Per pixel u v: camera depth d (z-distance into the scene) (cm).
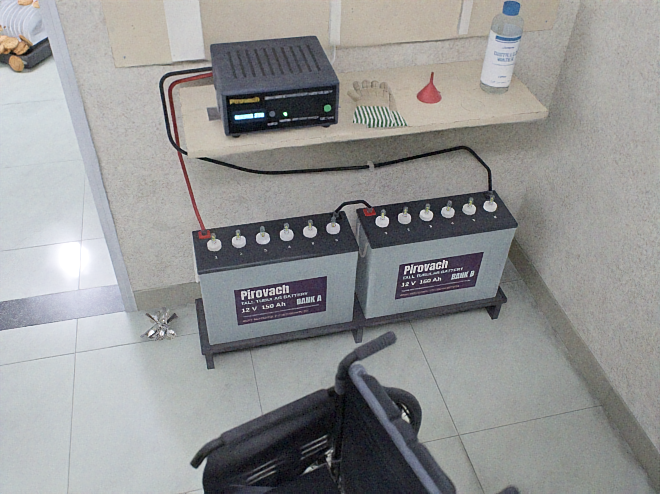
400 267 214.0
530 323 242.4
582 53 201.8
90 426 206.5
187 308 243.9
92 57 175.5
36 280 252.8
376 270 212.3
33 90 358.7
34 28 375.6
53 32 168.0
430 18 189.5
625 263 195.9
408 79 192.6
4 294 247.0
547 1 194.8
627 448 205.0
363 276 221.8
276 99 161.9
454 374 224.5
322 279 209.1
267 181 217.4
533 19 197.8
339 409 137.6
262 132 169.9
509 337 237.2
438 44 197.7
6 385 217.0
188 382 219.6
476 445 204.6
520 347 233.9
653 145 176.8
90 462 197.4
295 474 152.6
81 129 188.0
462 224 212.5
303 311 217.4
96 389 216.7
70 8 165.8
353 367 129.2
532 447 204.6
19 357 225.6
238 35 179.3
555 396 218.8
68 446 201.2
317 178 221.5
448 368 226.3
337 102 166.8
